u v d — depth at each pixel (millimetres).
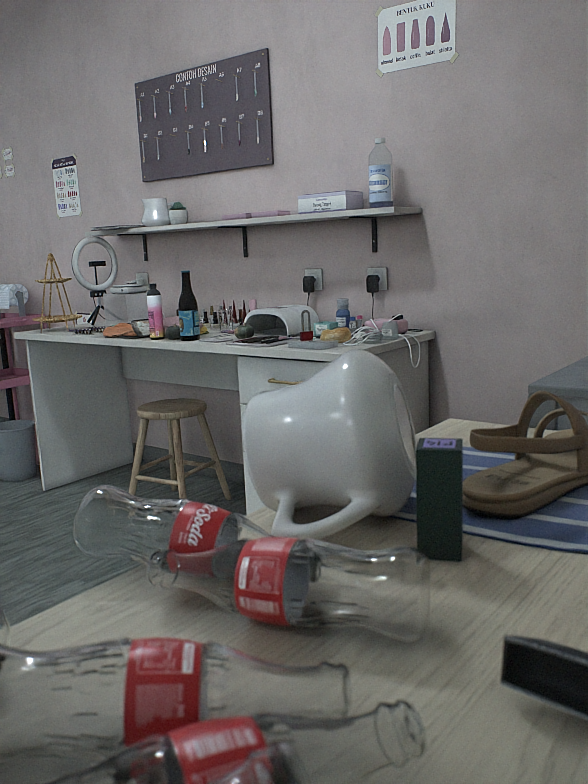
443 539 502
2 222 4186
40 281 3133
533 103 2247
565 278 2283
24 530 2895
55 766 318
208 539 469
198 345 2508
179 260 3341
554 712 339
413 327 2650
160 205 3172
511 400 2467
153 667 305
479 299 2473
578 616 424
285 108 2824
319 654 396
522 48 2238
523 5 2214
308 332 2401
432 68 2428
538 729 328
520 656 346
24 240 4082
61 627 438
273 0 2769
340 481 539
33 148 3875
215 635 421
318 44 2682
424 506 500
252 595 410
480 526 561
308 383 573
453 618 428
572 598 445
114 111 3431
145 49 3232
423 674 373
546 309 2338
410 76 2481
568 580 469
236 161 3007
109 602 467
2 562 2595
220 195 3114
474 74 2344
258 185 2976
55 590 2356
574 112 2179
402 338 2419
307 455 547
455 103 2401
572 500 608
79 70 3532
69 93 3610
